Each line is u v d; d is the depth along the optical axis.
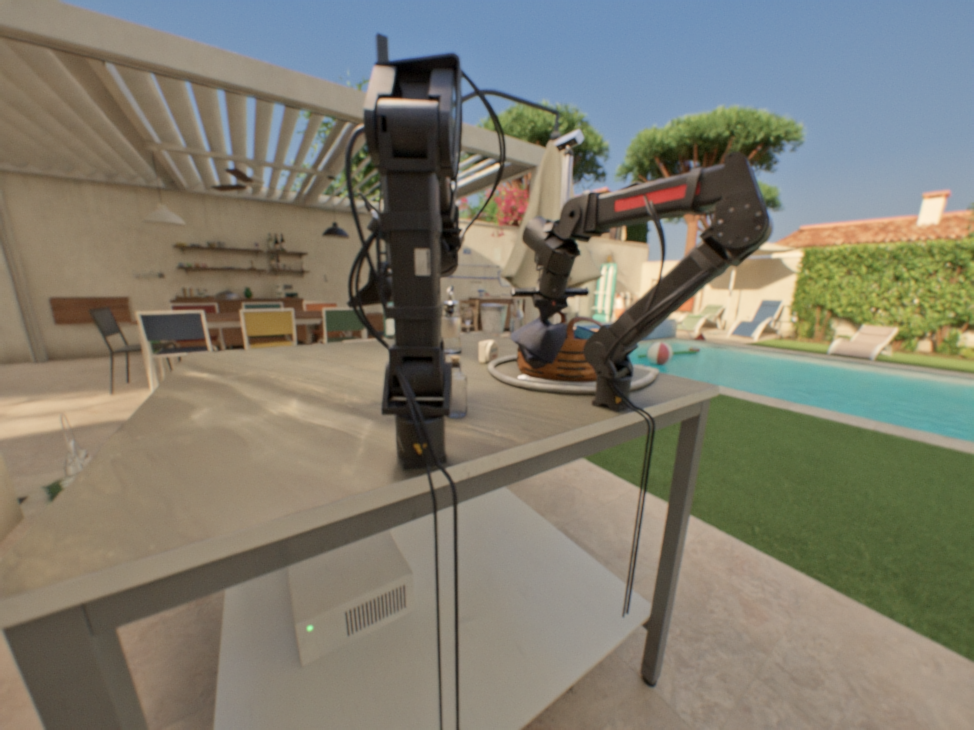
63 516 0.316
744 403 3.582
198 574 0.303
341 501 0.352
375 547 1.039
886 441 2.704
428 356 0.403
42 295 4.761
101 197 4.886
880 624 1.196
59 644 0.260
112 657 0.295
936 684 1.007
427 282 0.385
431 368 0.410
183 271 5.549
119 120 3.118
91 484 0.367
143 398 3.402
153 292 5.400
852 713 0.938
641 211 0.533
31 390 3.580
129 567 0.267
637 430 0.656
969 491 2.016
